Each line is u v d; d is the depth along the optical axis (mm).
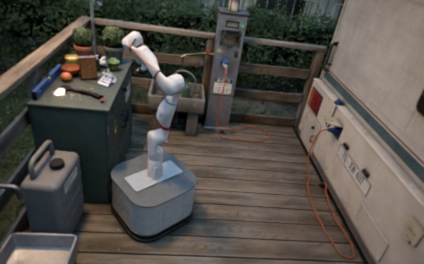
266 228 2200
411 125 1886
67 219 1807
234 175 2650
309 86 3246
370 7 2404
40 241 1682
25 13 4435
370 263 2035
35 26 4222
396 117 2019
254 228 2185
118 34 2284
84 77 2095
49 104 1781
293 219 2311
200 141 3022
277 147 3115
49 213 1691
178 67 4786
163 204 1876
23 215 1909
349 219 2308
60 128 1870
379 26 2274
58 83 2015
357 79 2495
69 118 1840
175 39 4511
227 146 3010
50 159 1781
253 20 4418
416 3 1938
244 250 2019
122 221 2039
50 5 4451
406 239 1739
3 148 1623
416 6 1938
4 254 1585
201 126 3265
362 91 2414
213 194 2418
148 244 1963
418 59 1878
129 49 1622
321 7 5672
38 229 1753
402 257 1784
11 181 1732
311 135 3040
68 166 1762
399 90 2013
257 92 3273
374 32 2326
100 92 1988
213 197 2391
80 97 1898
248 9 4880
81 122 1858
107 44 2316
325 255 2073
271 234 2161
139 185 1947
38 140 1904
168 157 2242
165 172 2083
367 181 2142
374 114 2244
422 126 1803
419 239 1667
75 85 2023
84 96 1915
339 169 2516
